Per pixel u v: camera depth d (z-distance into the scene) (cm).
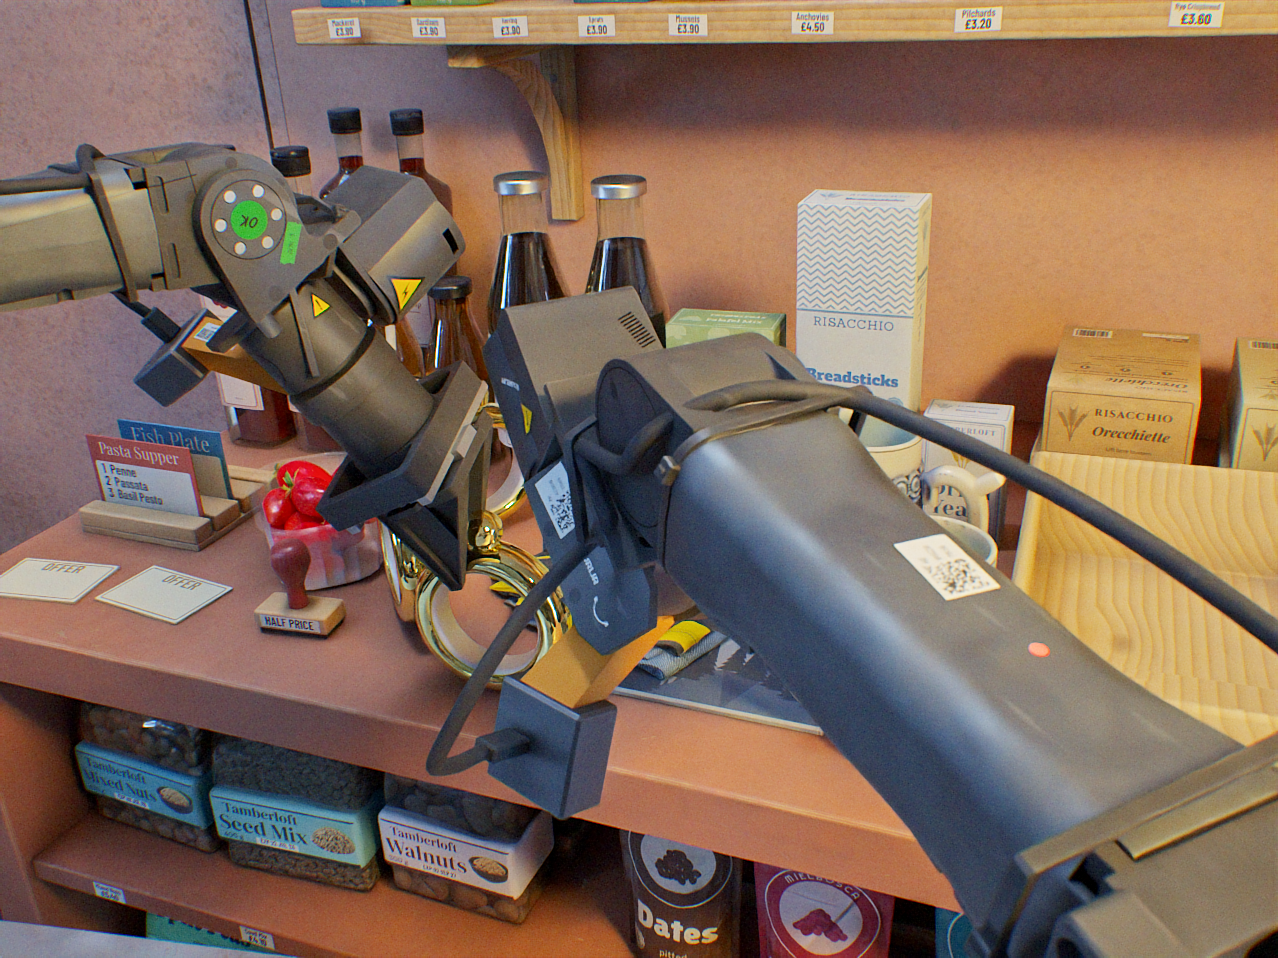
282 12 127.0
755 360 39.1
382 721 76.5
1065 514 88.5
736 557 33.2
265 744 94.3
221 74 133.1
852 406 36.5
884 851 65.6
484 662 41.4
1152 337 99.4
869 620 29.0
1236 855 22.7
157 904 95.9
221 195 56.6
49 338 159.7
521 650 82.5
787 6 86.5
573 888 94.1
